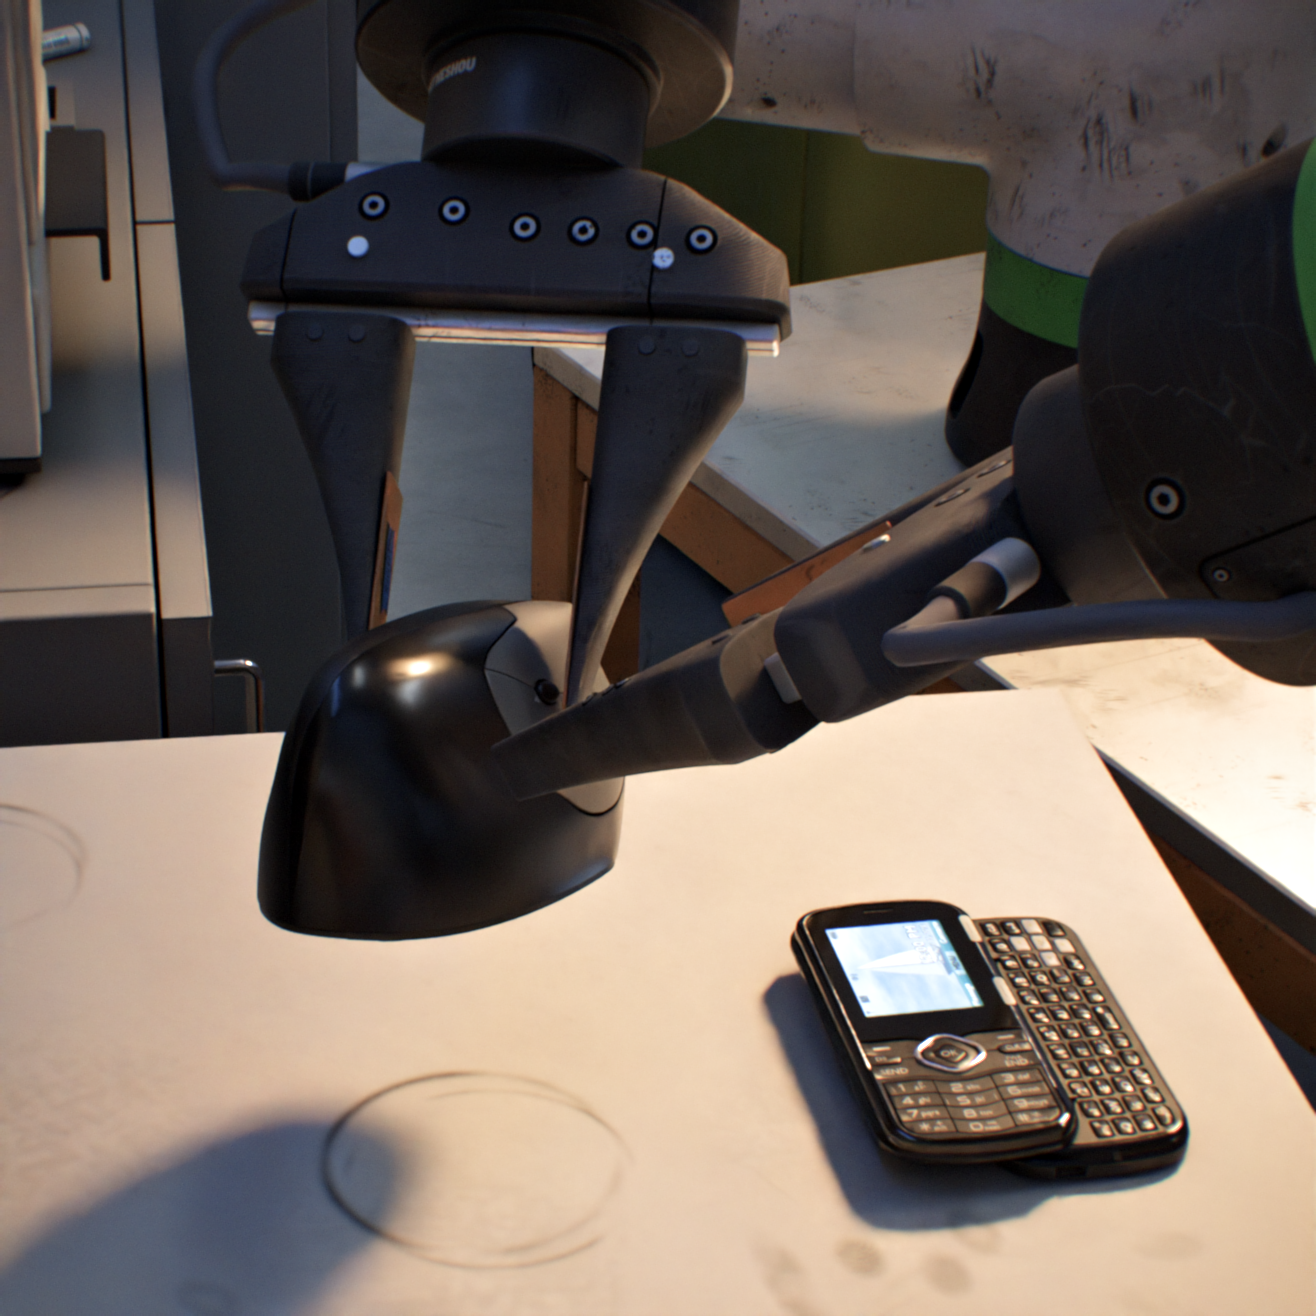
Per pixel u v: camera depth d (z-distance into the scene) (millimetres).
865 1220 750
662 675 622
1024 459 608
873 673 595
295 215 783
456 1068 804
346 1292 723
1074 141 1168
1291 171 556
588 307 769
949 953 826
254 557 2057
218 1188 758
